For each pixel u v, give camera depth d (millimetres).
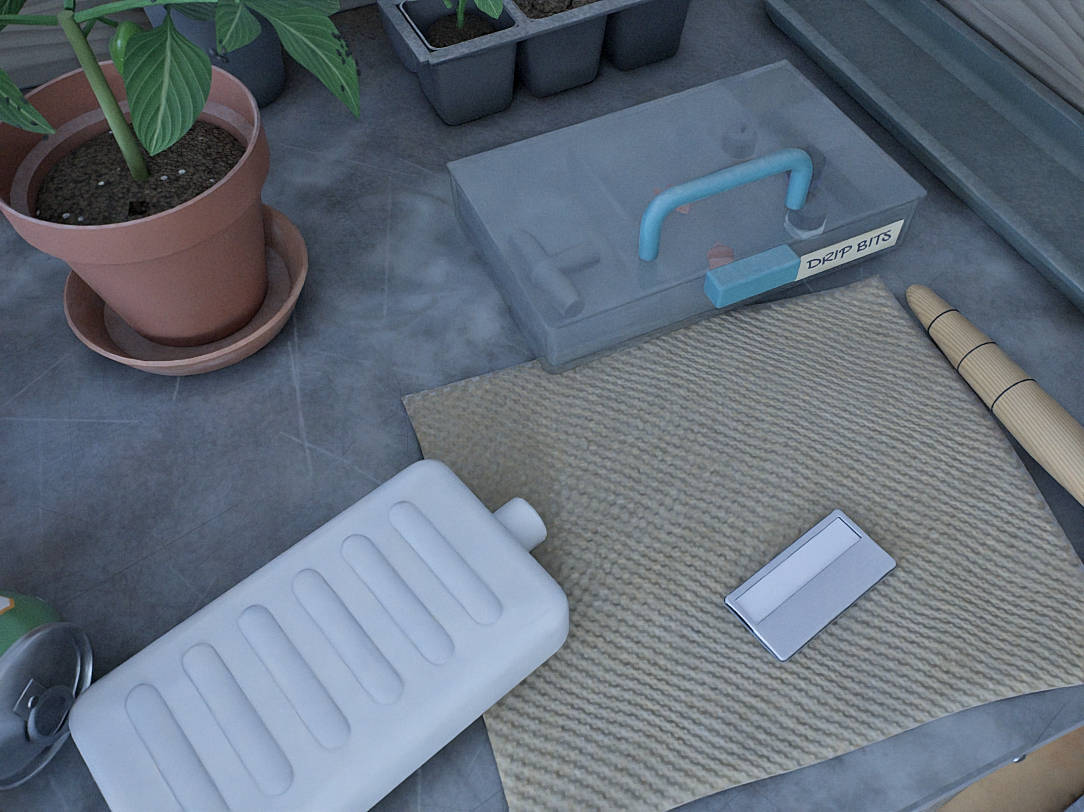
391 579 345
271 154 544
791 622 365
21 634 314
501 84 546
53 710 337
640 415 430
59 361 455
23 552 395
